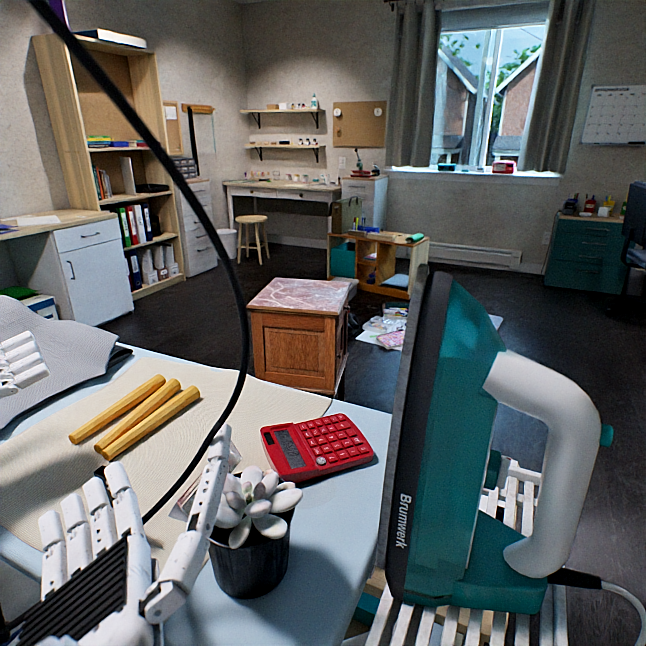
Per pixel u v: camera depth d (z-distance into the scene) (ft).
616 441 6.306
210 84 13.952
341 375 5.282
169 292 12.066
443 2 12.250
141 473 1.601
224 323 10.135
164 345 9.083
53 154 9.843
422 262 11.825
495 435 6.422
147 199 12.363
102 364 2.233
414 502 1.103
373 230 11.898
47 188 9.851
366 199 13.737
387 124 14.059
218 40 13.941
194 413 1.942
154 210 12.500
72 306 9.097
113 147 10.527
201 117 13.840
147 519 1.094
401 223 15.041
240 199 16.412
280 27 14.370
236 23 14.566
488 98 12.973
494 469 1.120
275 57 14.797
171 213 12.274
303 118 15.155
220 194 15.317
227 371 2.284
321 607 1.154
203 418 1.909
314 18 13.829
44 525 1.123
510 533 1.311
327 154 15.260
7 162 9.021
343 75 14.083
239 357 8.610
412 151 13.857
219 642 1.074
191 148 13.676
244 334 0.946
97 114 10.558
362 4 13.118
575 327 9.990
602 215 11.701
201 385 2.155
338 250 12.413
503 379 1.001
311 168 15.699
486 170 13.671
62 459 1.668
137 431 1.752
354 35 13.519
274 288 5.189
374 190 13.526
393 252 12.438
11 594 3.887
